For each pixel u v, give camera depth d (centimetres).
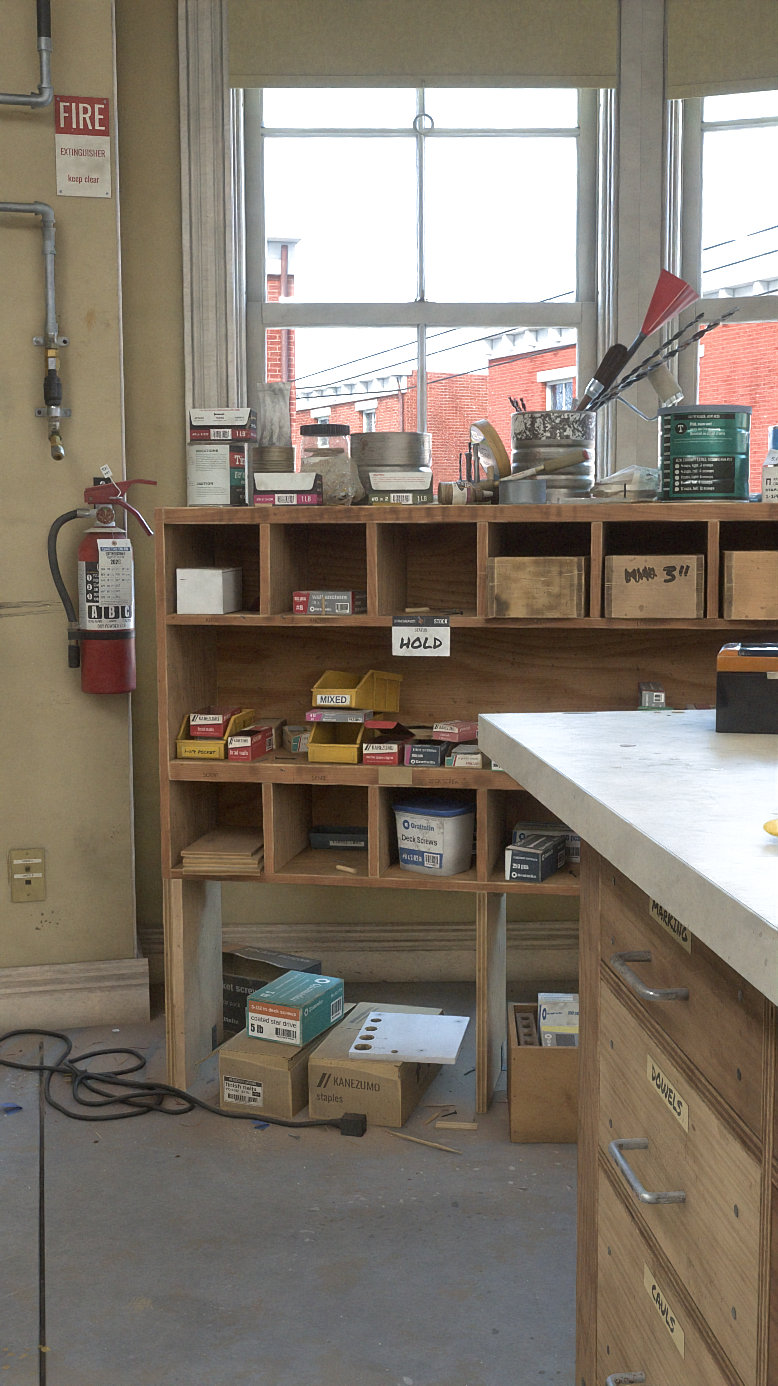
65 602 304.9
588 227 346.9
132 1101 275.4
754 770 127.4
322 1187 241.4
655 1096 131.5
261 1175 246.0
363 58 327.7
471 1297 206.5
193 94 329.9
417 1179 244.2
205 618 272.2
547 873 269.5
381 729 279.0
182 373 338.1
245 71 327.5
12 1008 316.4
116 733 318.1
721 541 281.9
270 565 269.5
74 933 320.3
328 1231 226.2
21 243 303.5
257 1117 268.7
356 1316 201.6
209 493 277.8
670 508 254.0
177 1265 215.9
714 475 253.5
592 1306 155.9
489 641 292.5
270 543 269.1
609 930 146.7
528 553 289.2
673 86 327.1
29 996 317.2
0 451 306.6
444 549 292.3
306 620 268.5
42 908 318.2
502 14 327.2
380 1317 201.3
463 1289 208.7
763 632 282.2
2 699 311.8
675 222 336.3
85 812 318.3
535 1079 257.2
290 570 283.4
